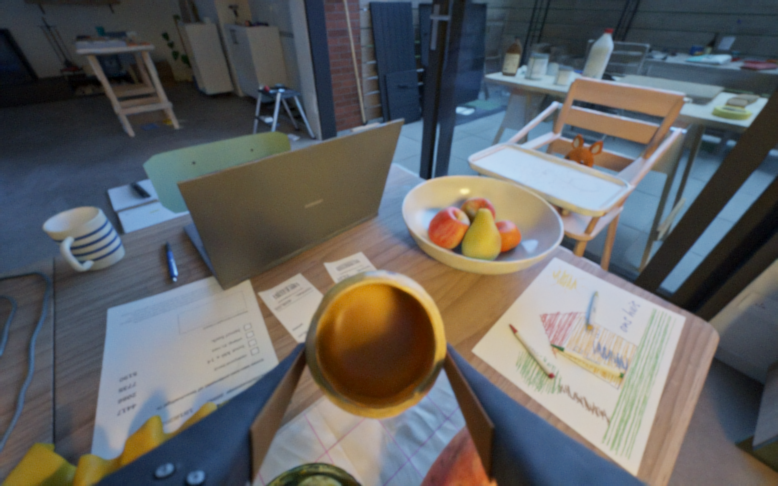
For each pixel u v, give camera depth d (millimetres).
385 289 185
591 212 711
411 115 3557
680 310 508
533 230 597
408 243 641
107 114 3769
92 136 3177
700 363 434
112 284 543
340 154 483
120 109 3063
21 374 413
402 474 328
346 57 3004
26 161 2687
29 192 2266
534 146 1073
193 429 85
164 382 405
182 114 3796
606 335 468
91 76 4424
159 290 533
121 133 3253
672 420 374
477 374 123
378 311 185
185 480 68
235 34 3774
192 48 3957
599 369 425
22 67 3915
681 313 503
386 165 594
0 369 418
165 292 528
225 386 402
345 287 141
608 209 720
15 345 447
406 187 831
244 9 4042
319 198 527
